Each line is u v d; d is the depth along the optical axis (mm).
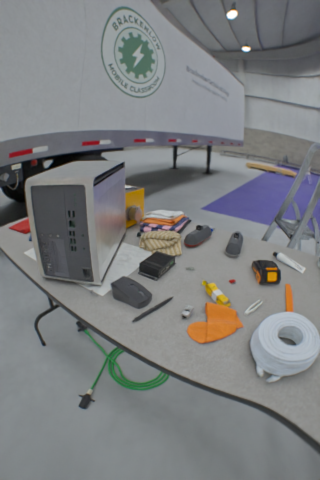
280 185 6565
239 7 9238
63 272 633
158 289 649
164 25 2787
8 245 833
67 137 2224
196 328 506
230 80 5805
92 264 604
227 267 765
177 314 555
